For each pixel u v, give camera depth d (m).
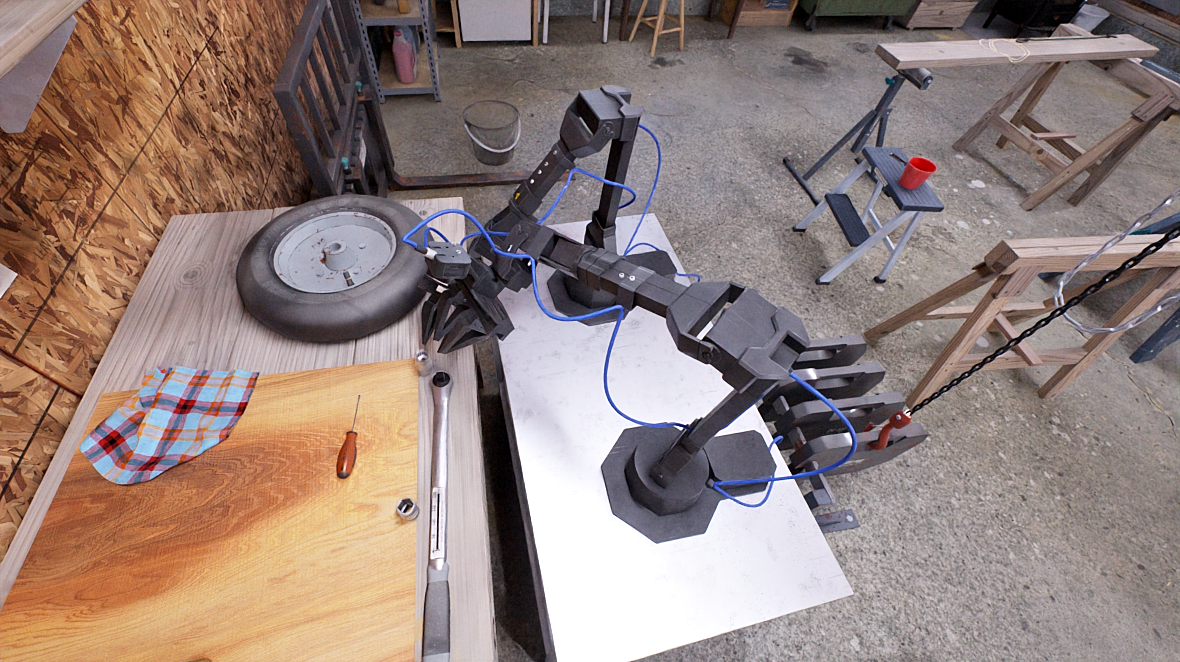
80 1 0.614
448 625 0.615
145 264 1.003
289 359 0.861
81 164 0.869
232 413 0.788
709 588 0.721
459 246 0.602
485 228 0.812
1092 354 1.790
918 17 4.231
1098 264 1.468
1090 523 1.650
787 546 0.764
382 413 0.805
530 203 0.785
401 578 0.657
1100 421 1.905
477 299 0.622
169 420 0.773
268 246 0.909
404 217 0.977
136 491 0.707
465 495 0.732
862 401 1.271
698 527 0.766
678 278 1.115
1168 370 2.084
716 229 2.489
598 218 0.919
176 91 1.172
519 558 1.481
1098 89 3.794
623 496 0.789
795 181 2.792
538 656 1.331
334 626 0.619
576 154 0.733
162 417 0.766
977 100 3.558
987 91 3.660
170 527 0.680
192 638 0.603
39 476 0.730
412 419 0.802
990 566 1.545
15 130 0.733
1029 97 2.886
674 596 0.712
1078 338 2.168
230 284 0.960
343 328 0.837
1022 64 4.009
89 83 0.908
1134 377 2.050
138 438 0.733
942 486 1.701
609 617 0.691
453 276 0.584
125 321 0.891
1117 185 2.960
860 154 3.011
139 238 0.994
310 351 0.874
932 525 1.615
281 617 0.622
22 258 0.740
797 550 0.762
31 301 0.747
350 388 0.830
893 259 2.186
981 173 2.956
